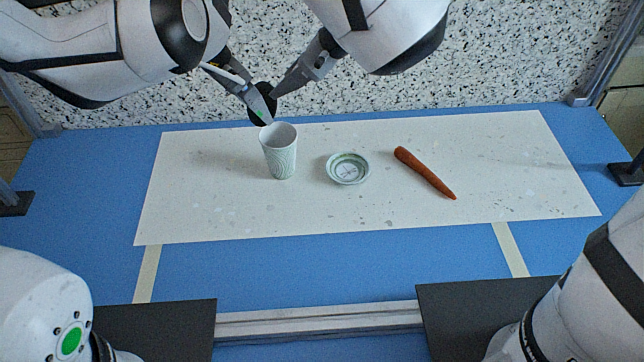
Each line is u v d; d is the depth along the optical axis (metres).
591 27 0.915
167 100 0.992
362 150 0.970
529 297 0.685
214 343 0.679
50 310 0.308
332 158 0.929
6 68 0.397
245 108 1.024
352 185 0.904
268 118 0.692
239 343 0.685
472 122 1.023
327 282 0.760
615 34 0.926
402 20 0.373
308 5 0.400
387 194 0.886
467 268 0.772
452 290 0.696
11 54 0.378
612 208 0.851
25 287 0.304
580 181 0.897
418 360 0.670
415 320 0.671
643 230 0.309
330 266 0.781
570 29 0.916
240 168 0.942
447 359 0.626
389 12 0.370
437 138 0.990
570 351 0.450
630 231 0.319
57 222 0.859
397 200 0.875
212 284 0.763
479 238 0.813
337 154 0.934
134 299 0.747
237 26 0.863
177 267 0.787
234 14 0.843
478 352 0.631
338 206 0.868
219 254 0.803
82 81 0.442
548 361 0.488
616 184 0.891
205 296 0.748
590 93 1.019
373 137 0.997
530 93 1.044
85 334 0.340
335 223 0.841
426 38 0.384
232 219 0.853
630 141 1.420
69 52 0.429
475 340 0.643
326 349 0.684
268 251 0.804
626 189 0.881
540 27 0.907
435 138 0.990
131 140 1.010
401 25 0.374
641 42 1.138
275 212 0.862
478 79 1.002
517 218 0.839
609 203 0.859
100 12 0.424
